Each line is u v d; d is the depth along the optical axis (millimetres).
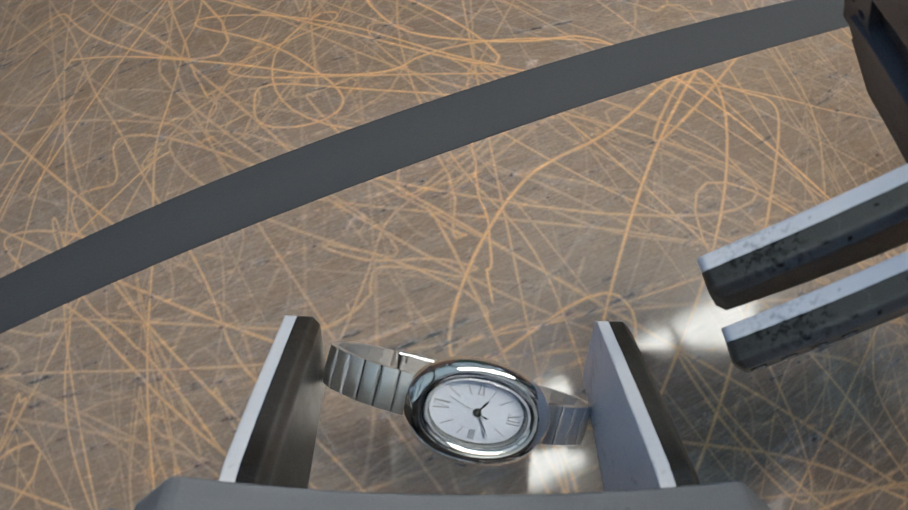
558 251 256
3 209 264
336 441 222
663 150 278
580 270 252
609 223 261
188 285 248
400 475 217
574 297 247
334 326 241
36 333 237
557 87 292
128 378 230
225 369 233
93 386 228
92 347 235
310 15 314
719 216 264
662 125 284
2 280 247
